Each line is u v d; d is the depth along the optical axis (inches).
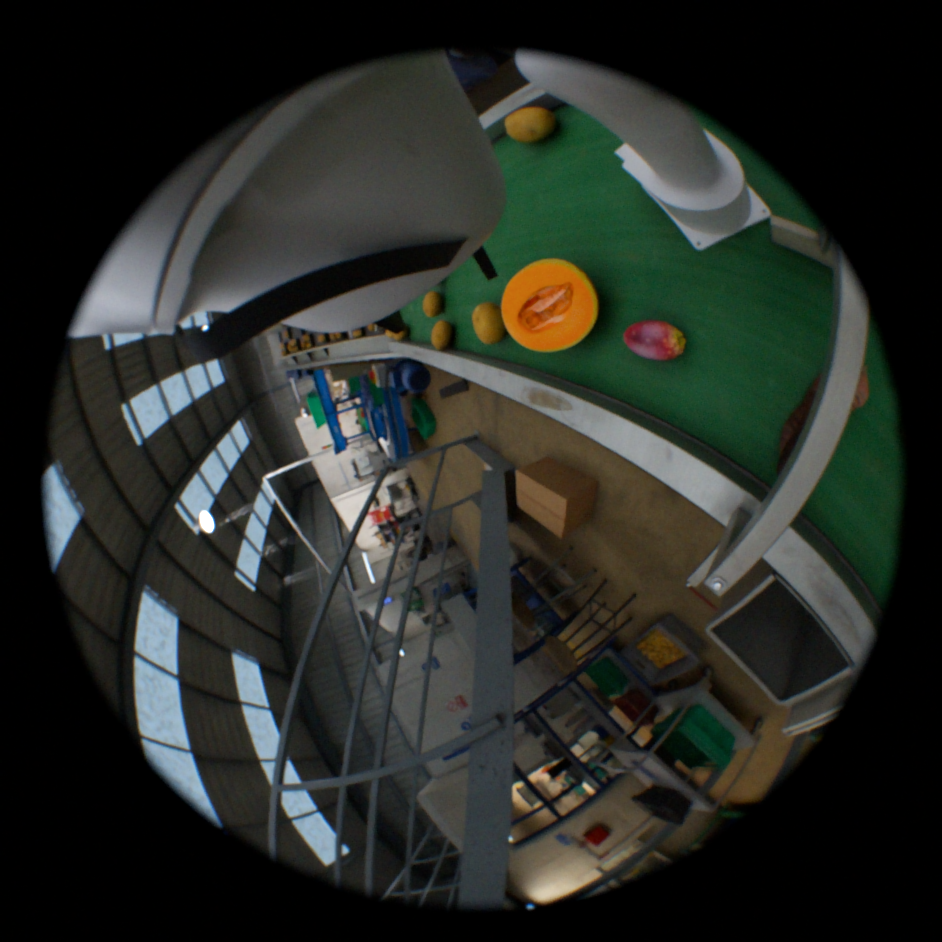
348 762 32.60
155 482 98.07
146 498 83.89
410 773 123.33
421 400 146.15
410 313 36.94
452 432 126.41
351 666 214.60
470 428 106.88
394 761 132.52
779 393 5.01
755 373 5.84
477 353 26.25
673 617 42.92
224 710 65.78
